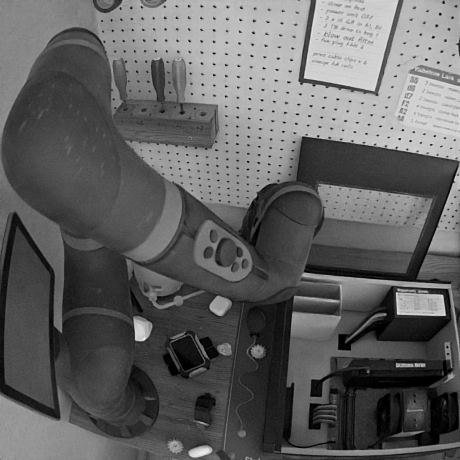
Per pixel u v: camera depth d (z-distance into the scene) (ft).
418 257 3.260
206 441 2.202
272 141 2.728
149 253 1.044
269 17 2.017
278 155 2.826
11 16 1.267
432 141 2.639
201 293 3.070
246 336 2.862
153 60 2.070
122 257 1.919
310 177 2.852
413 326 2.643
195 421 2.124
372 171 2.817
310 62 2.221
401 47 2.115
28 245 1.318
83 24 2.038
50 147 0.679
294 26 2.058
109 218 0.871
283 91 2.409
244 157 2.855
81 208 0.788
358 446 2.234
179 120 2.343
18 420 1.431
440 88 2.299
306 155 2.757
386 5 1.904
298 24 2.047
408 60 2.178
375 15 1.958
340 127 2.605
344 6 1.932
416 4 1.889
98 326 1.523
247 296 1.532
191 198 1.182
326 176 2.846
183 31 2.078
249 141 2.737
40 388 1.034
